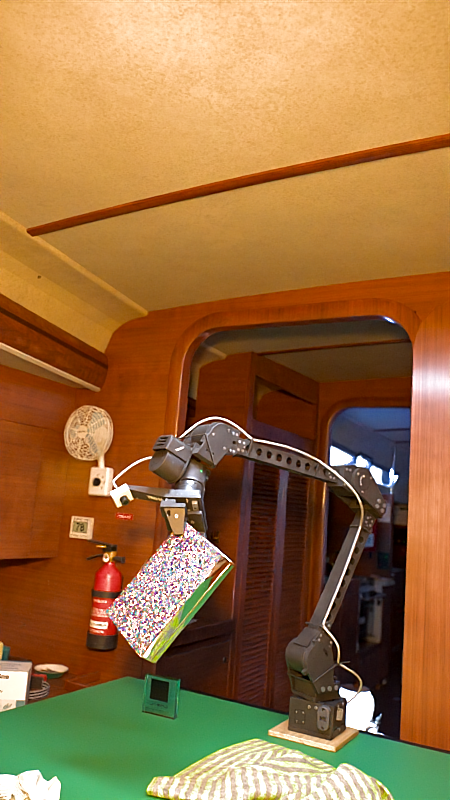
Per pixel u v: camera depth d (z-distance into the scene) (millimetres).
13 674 1644
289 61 943
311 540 3367
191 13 856
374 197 1361
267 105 1055
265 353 2826
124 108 1081
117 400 2256
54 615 2219
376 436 5405
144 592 1122
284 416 3570
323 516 3348
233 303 2097
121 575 2072
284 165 1247
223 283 1960
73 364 2086
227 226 1546
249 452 1329
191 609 1086
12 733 1246
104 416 2271
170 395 2136
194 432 1300
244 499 2728
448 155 1174
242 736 1335
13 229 1558
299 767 1152
